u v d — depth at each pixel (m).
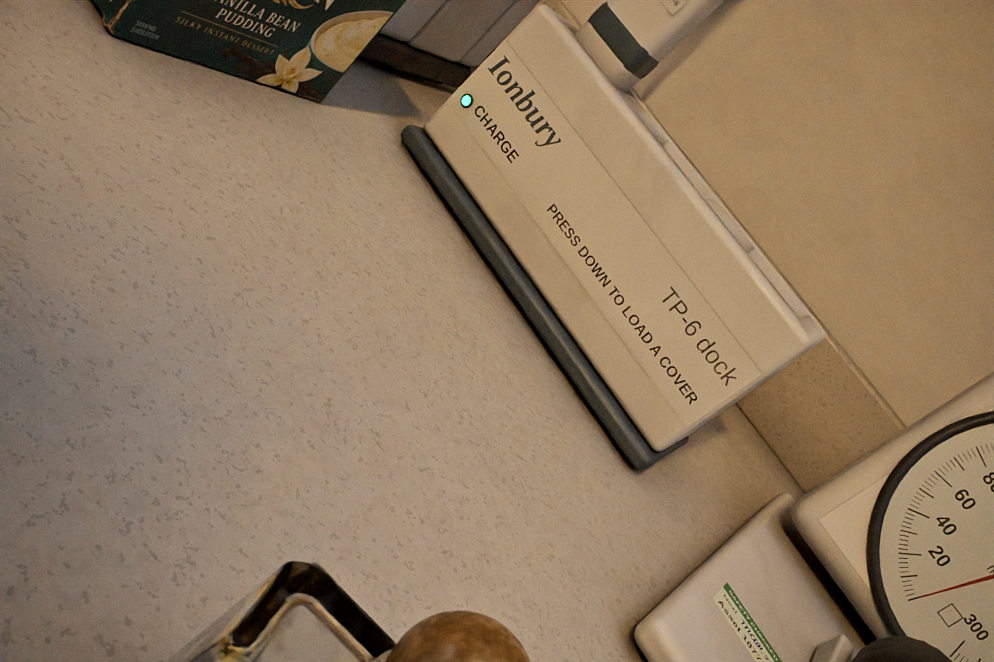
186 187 0.273
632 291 0.383
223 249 0.266
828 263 0.575
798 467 0.569
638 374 0.384
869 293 0.565
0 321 0.189
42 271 0.207
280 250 0.290
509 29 0.525
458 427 0.302
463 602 0.244
